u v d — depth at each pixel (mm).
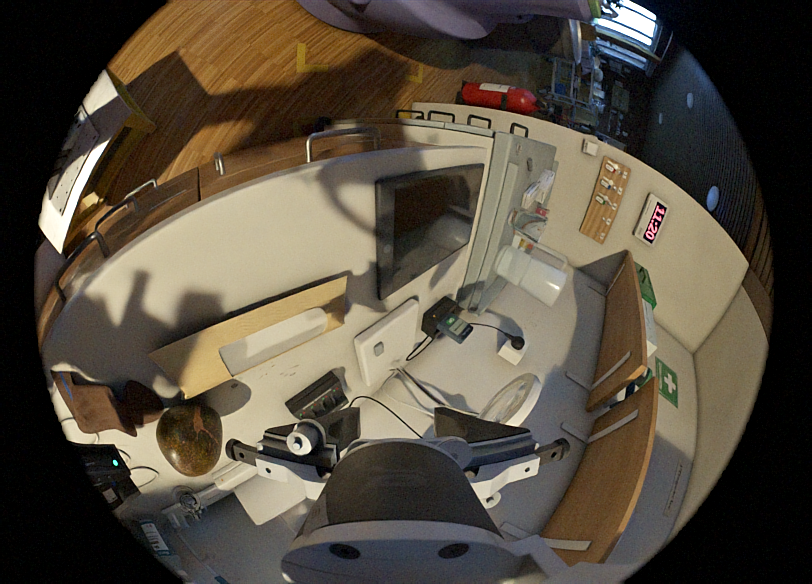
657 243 592
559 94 2040
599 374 501
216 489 205
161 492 101
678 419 297
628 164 562
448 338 657
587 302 794
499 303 774
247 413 232
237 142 649
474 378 559
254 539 187
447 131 457
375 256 286
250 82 521
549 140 788
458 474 56
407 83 1040
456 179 316
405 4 301
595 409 448
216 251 138
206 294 144
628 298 542
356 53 728
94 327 52
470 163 338
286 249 189
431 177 273
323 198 192
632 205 633
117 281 71
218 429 152
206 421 141
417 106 1149
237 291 167
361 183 214
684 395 356
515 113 901
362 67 806
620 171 601
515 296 805
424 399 514
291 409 275
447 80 1211
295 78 643
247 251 160
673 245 520
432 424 466
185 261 119
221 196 126
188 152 505
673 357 517
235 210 136
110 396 61
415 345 554
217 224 130
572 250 966
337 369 347
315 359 294
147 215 172
